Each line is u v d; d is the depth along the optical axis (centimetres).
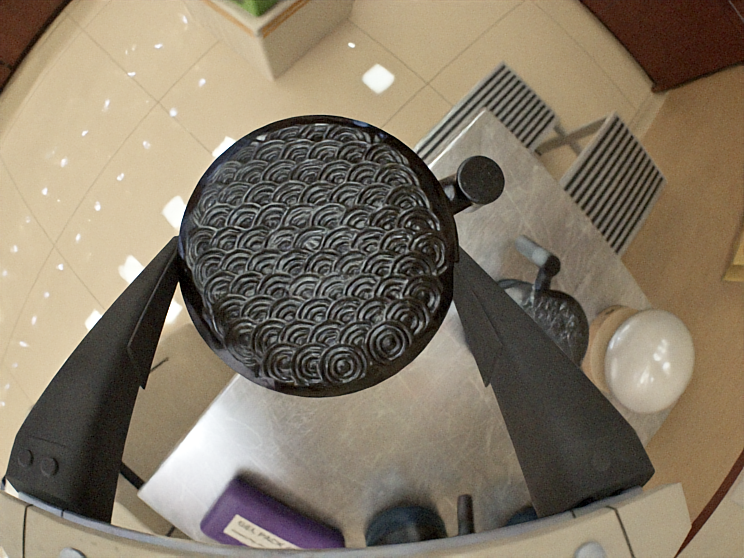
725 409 38.4
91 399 7.1
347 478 43.1
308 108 122.3
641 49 117.2
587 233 43.9
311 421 42.3
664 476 41.2
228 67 118.7
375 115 124.3
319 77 121.8
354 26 121.5
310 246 12.7
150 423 64.4
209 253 12.4
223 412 41.3
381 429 43.0
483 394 43.9
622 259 90.4
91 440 6.4
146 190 118.9
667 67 112.5
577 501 6.3
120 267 119.5
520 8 126.1
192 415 78.7
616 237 85.9
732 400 38.1
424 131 126.1
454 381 43.4
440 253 13.2
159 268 11.7
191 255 12.4
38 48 107.1
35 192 113.5
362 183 12.9
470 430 44.0
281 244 12.6
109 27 111.6
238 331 12.5
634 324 36.5
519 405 8.9
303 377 12.6
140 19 113.1
